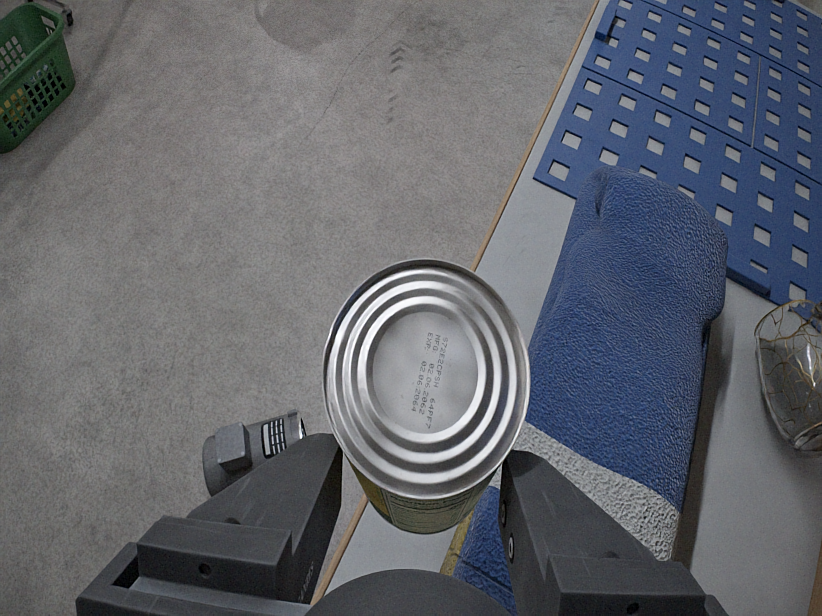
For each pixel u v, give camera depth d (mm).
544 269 591
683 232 470
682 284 452
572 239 503
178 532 111
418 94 2004
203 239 1673
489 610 86
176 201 1747
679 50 790
